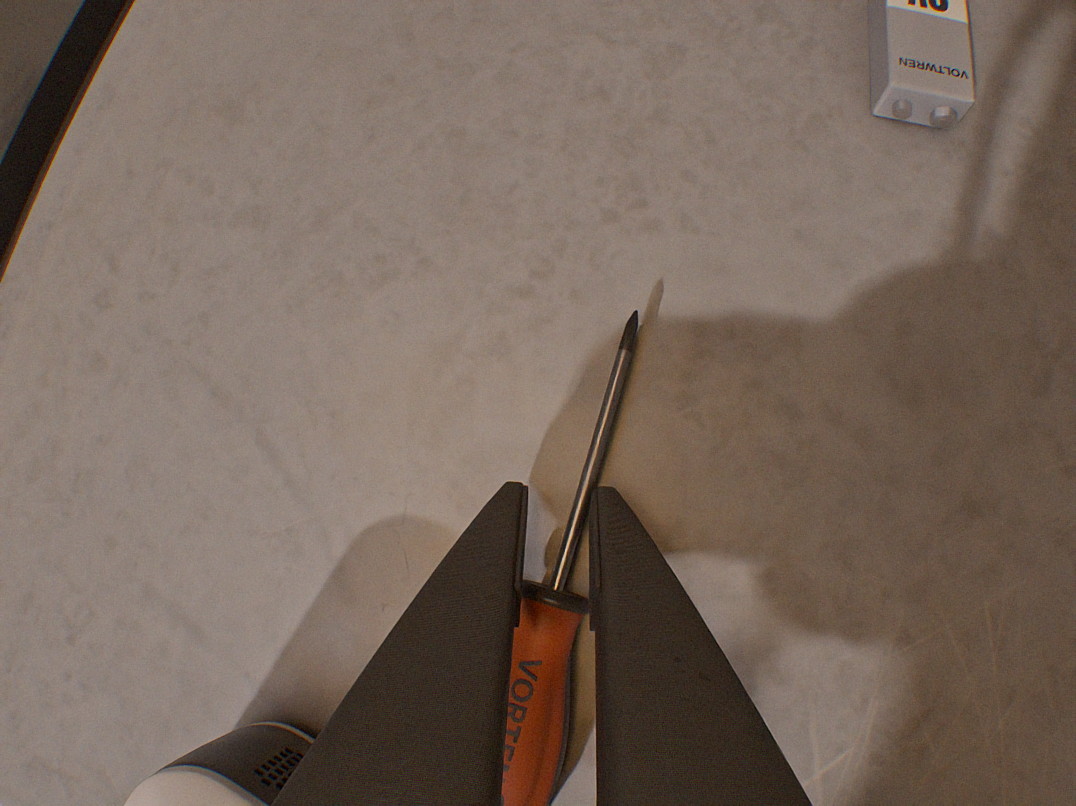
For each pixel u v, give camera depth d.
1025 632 0.175
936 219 0.195
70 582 0.193
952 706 0.174
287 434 0.196
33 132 1.212
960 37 0.186
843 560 0.182
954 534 0.181
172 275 0.206
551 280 0.199
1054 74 0.201
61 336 0.206
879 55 0.194
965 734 0.172
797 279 0.195
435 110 0.210
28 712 0.187
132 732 0.185
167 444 0.198
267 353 0.200
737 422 0.189
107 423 0.200
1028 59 0.203
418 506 0.191
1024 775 0.169
